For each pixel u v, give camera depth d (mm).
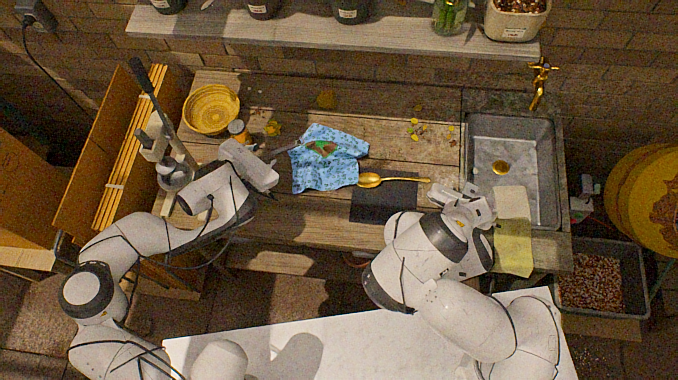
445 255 823
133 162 1494
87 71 1936
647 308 1818
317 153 1514
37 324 2239
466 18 1183
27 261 1930
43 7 1591
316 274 2030
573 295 1991
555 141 1532
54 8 1613
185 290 2175
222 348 965
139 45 1728
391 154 1549
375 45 1165
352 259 2007
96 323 998
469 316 806
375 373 1274
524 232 1401
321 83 1693
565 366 1250
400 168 1525
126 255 1068
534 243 1389
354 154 1494
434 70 1630
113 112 1663
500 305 880
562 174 1478
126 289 2211
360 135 1588
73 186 1493
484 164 1638
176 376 1304
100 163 1613
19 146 1744
